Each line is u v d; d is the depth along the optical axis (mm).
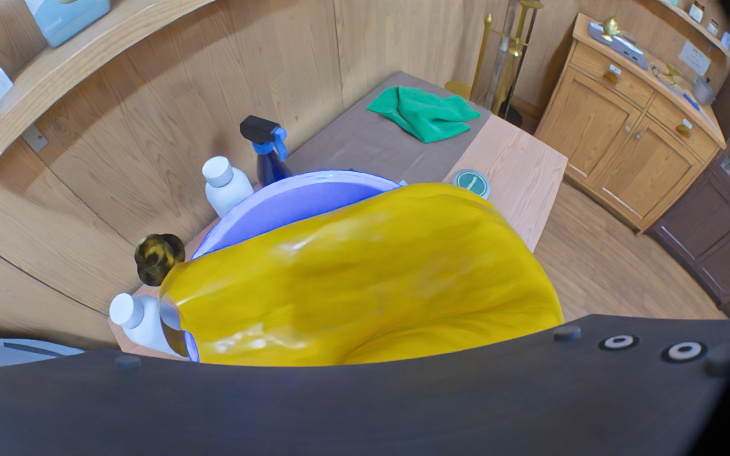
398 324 209
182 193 557
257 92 560
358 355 121
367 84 817
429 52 989
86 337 522
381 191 312
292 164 702
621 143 1033
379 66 810
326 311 250
